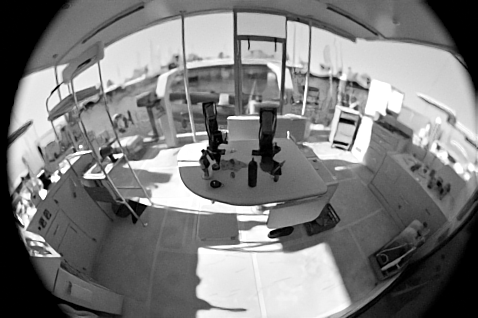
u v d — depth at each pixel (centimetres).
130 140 231.2
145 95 180.2
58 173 52.2
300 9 90.7
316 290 74.5
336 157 239.9
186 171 98.4
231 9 101.2
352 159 233.7
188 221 138.1
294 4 82.2
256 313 64.3
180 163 106.8
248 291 81.0
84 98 51.1
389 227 104.7
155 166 220.1
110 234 103.1
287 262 101.4
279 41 125.4
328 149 264.9
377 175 149.6
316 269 91.2
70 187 64.2
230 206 157.8
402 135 144.4
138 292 62.5
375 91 236.6
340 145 257.0
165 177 197.1
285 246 115.3
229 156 114.5
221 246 116.8
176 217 140.8
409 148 134.7
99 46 45.1
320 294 70.5
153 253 100.4
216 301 72.3
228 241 121.6
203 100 375.2
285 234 123.2
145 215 137.0
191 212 148.4
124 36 91.2
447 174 54.7
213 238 123.6
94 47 42.3
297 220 89.0
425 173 87.7
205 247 114.7
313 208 83.0
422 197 70.1
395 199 113.0
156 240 113.2
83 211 76.3
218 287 83.1
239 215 150.3
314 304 64.1
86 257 57.6
